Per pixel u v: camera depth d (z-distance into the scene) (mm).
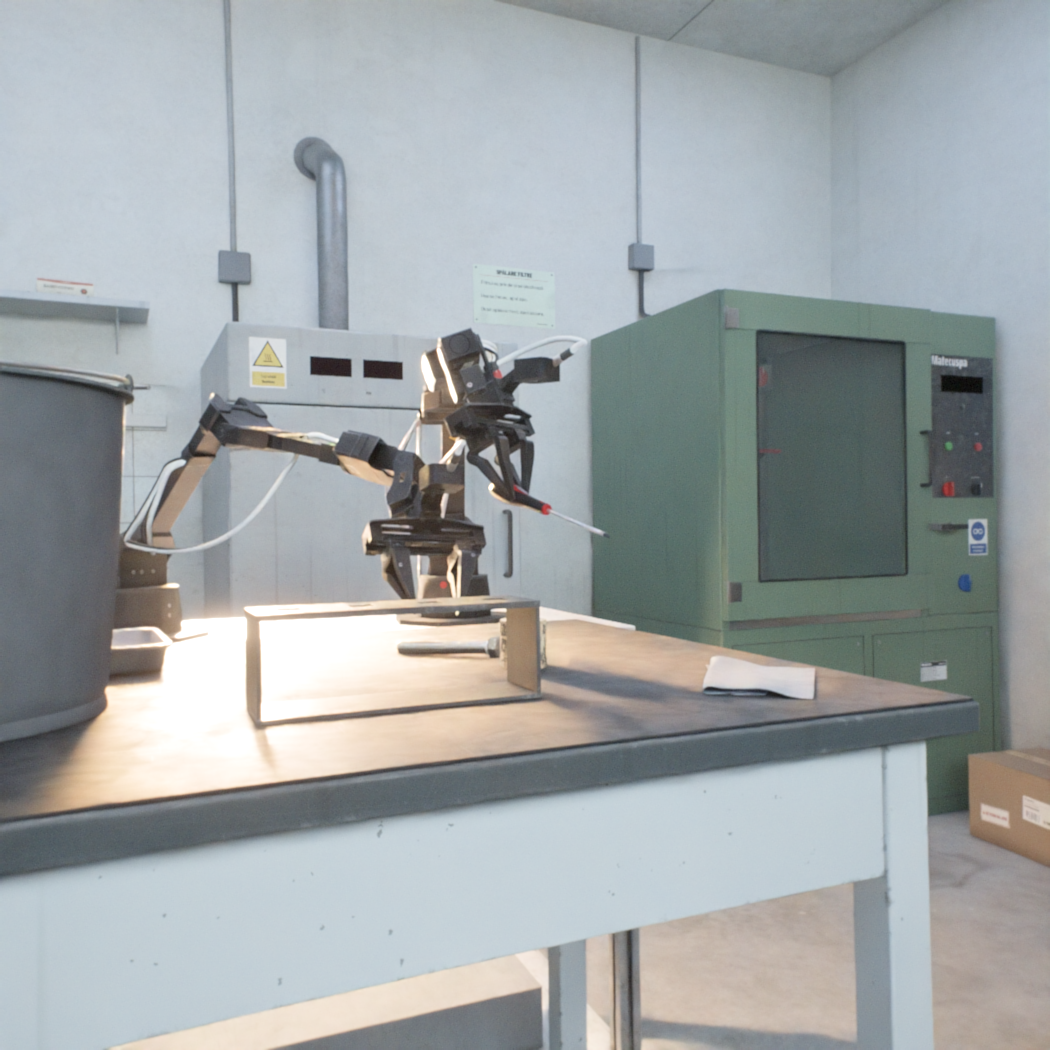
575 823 677
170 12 3090
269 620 721
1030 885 2650
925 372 3206
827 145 4207
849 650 3107
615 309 3765
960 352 3313
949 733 780
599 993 2061
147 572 1486
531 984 1593
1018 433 3365
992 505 3376
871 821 791
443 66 3470
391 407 2529
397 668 991
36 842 506
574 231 3690
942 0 3622
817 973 2144
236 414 1359
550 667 983
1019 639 3374
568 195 3680
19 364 668
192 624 1689
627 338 3399
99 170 3001
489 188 3543
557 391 3658
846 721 735
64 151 2961
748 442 2906
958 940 2310
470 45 3514
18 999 534
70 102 2969
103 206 3004
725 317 2865
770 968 2168
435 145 3457
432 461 2569
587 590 3711
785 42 3898
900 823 797
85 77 2987
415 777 592
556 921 671
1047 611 3273
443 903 636
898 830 796
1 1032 531
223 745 656
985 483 3362
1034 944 2290
